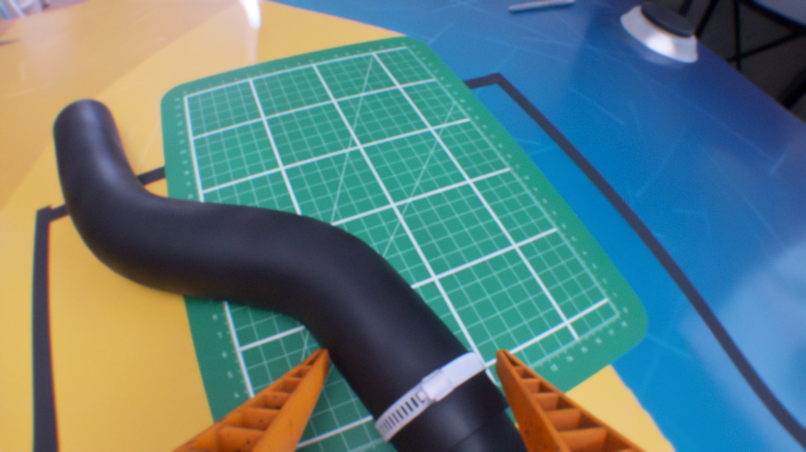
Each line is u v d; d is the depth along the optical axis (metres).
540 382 0.120
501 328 0.197
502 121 0.294
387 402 0.136
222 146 0.255
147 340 0.179
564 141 0.288
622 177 0.272
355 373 0.145
